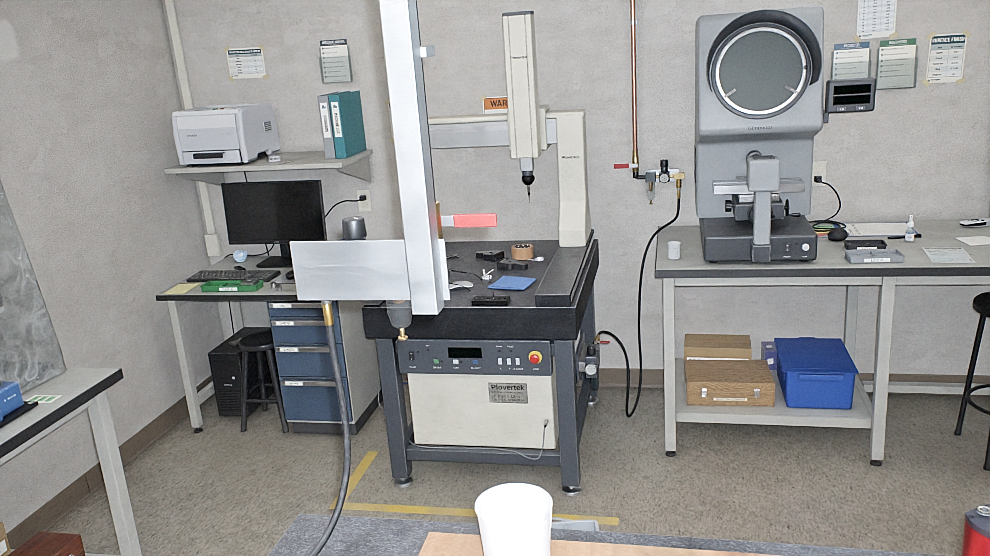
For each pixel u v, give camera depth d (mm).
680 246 3587
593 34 3796
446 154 4109
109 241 3771
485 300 3136
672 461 3533
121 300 3848
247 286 3813
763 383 3511
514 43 3421
